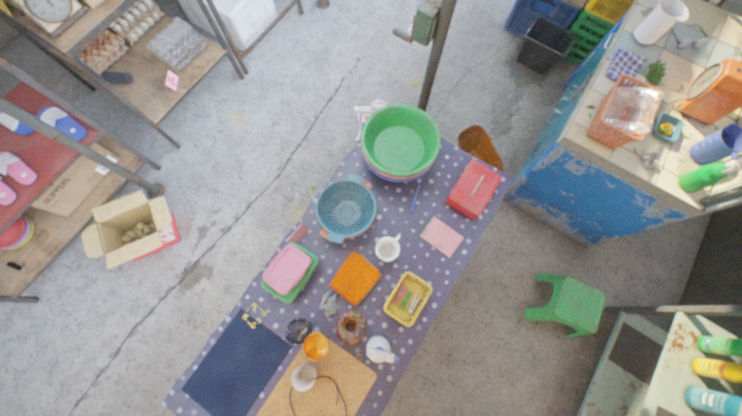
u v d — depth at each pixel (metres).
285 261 1.173
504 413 1.827
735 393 1.400
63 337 1.922
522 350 1.923
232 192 2.193
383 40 2.572
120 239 2.004
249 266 2.051
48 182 1.662
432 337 1.940
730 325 1.654
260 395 1.168
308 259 1.172
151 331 1.935
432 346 1.925
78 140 1.712
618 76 1.517
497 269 2.060
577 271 2.060
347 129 2.340
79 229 1.960
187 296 1.995
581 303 1.754
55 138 1.474
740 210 1.990
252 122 2.350
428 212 1.372
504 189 1.405
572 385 1.871
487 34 2.599
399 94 2.429
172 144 2.293
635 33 1.581
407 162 1.366
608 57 1.566
